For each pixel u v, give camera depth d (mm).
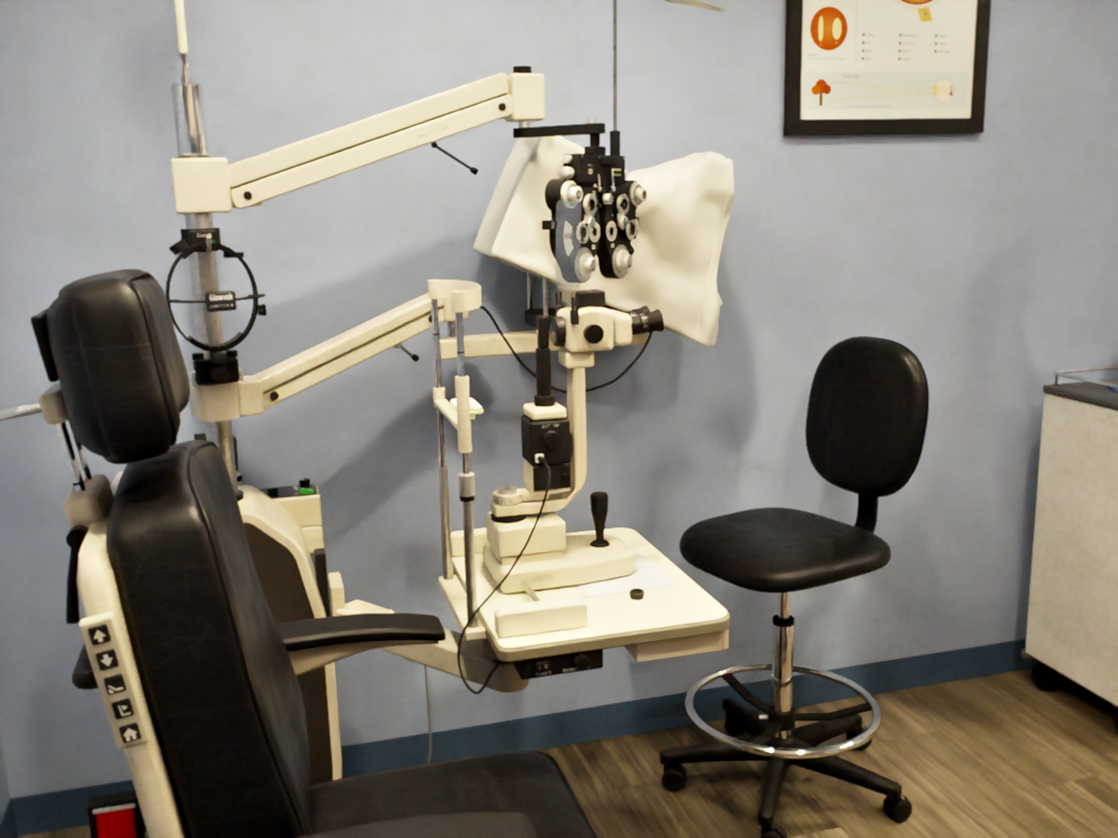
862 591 3038
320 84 2380
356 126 2058
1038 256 2974
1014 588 3182
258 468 2511
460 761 1792
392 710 2723
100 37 2245
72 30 2228
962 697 3084
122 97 2278
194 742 1213
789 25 2626
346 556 2610
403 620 1846
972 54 2785
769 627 2978
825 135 2731
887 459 2502
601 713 2884
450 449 2628
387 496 2608
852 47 2691
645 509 2803
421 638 1820
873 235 2824
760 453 2862
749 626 2960
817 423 2690
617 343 1928
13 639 2438
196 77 2309
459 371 1724
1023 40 2829
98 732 2533
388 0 2383
